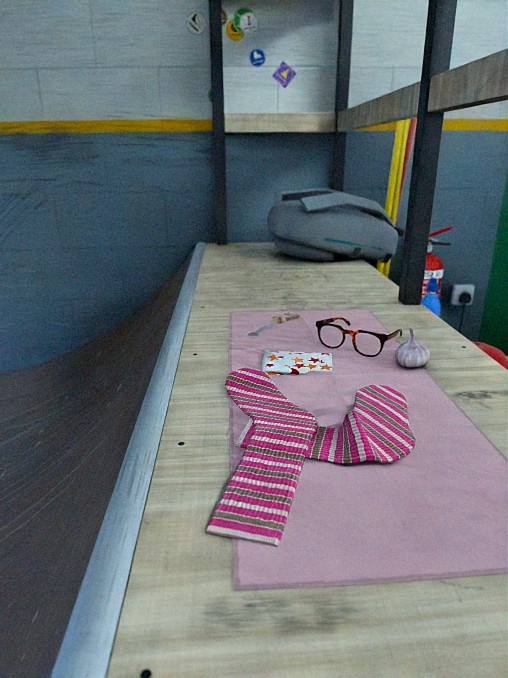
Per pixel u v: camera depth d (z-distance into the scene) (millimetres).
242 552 433
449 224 2019
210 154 1870
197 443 601
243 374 744
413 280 1119
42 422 1400
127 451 593
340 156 1829
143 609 380
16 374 2079
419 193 1046
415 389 731
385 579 404
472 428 626
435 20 925
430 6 939
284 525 461
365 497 502
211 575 411
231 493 503
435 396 710
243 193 1931
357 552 432
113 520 468
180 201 1930
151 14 1687
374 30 1740
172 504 496
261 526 458
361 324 1013
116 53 1726
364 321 1031
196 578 408
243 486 513
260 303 1167
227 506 485
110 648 351
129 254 1998
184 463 562
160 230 1968
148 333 1333
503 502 491
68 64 1731
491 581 401
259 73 1774
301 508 487
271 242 1980
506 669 331
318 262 1605
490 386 741
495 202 1994
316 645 350
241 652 346
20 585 611
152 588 399
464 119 1868
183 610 379
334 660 340
